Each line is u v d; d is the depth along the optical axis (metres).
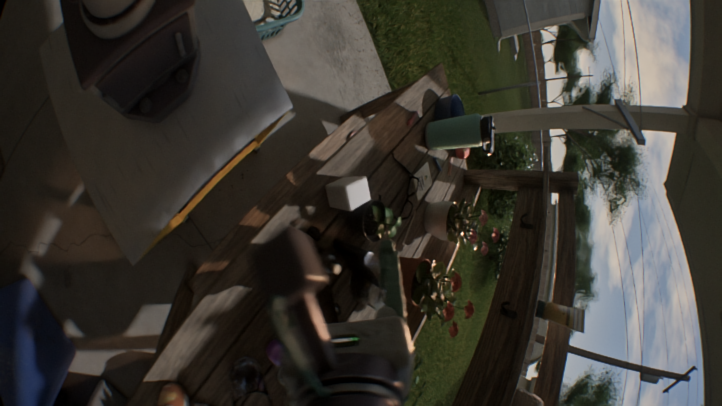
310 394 0.084
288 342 0.064
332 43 1.312
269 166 1.112
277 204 0.933
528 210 0.667
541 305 0.374
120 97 0.164
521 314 0.458
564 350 0.323
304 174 1.019
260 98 0.440
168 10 0.149
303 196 0.420
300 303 0.082
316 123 1.297
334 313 0.408
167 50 0.200
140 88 0.199
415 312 0.663
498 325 0.480
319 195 0.446
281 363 0.100
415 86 0.658
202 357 0.280
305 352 0.106
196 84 0.332
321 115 1.316
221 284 0.312
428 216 0.712
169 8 0.149
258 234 0.360
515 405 0.268
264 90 0.444
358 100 1.516
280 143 1.145
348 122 1.180
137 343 0.586
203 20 0.313
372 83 1.599
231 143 0.405
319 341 0.085
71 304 0.307
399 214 0.639
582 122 0.708
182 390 0.232
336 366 0.089
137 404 0.170
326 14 1.248
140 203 0.270
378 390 0.085
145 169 0.274
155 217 0.296
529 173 0.724
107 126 0.199
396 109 0.598
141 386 0.184
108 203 0.215
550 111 0.843
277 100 0.470
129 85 0.169
